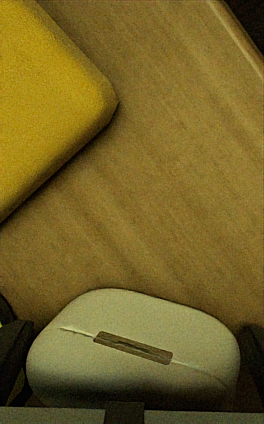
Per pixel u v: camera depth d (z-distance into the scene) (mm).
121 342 112
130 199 132
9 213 135
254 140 115
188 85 115
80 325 116
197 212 127
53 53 103
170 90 117
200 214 127
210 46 110
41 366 106
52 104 105
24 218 146
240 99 113
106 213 136
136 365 104
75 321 117
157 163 125
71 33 120
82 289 149
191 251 132
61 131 108
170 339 115
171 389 99
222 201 123
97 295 131
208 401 100
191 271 134
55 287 152
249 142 116
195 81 114
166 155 124
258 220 122
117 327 117
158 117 121
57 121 107
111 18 115
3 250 153
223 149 118
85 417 63
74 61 106
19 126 109
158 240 134
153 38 114
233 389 109
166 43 113
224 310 135
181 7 109
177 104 118
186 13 109
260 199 120
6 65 105
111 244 139
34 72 103
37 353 109
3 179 118
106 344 110
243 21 821
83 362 104
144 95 120
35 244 148
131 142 125
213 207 125
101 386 101
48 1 118
